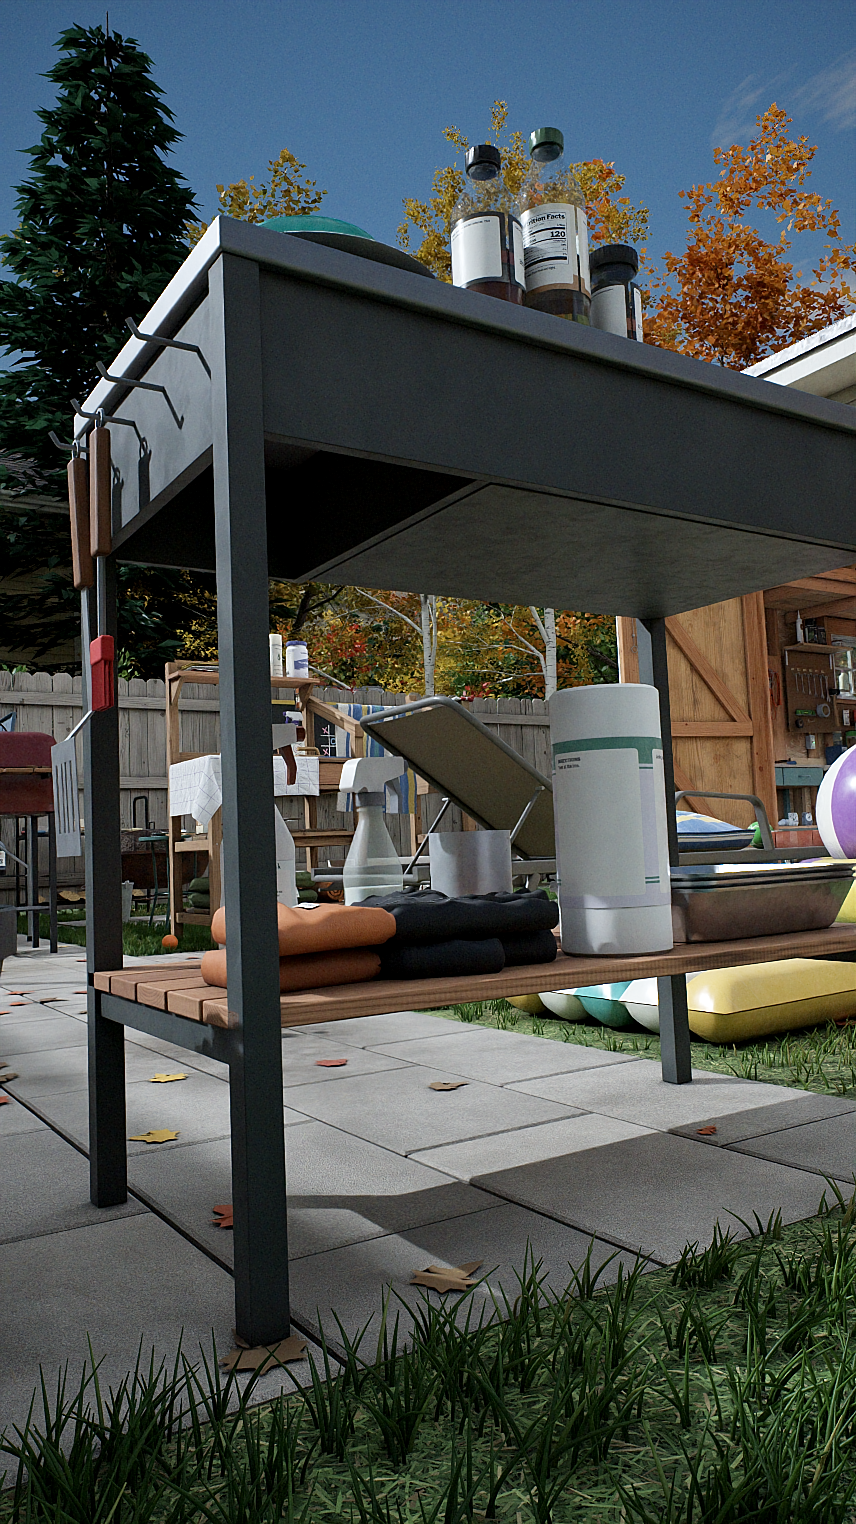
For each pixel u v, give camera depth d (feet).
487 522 3.707
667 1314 2.721
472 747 9.597
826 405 4.136
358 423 3.017
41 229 51.147
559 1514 1.925
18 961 13.708
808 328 62.165
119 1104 3.782
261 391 2.831
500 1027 7.190
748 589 4.867
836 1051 5.933
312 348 2.958
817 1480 1.737
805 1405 2.072
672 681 21.718
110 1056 3.780
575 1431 2.168
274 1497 2.012
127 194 49.366
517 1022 7.366
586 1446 2.139
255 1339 2.592
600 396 3.539
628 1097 5.014
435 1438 2.191
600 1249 3.153
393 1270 3.055
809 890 4.155
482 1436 2.187
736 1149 4.123
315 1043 6.807
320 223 3.219
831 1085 5.133
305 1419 2.286
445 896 3.549
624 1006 6.684
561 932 3.716
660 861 3.611
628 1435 2.149
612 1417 2.244
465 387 3.236
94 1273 3.127
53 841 14.945
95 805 3.830
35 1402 2.384
